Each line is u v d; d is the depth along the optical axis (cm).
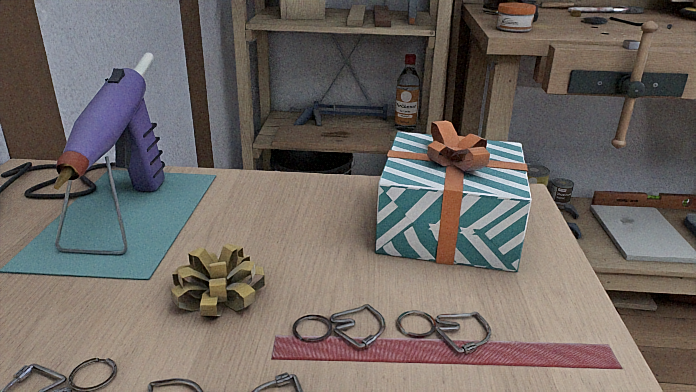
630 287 170.0
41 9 77.8
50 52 80.3
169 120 126.6
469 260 50.7
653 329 175.2
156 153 61.5
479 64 182.6
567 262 52.1
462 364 40.1
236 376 38.6
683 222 191.4
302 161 205.1
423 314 44.5
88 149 47.8
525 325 44.1
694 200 198.2
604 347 42.0
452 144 53.9
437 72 159.8
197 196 61.6
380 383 38.3
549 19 156.8
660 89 126.3
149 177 60.7
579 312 45.7
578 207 199.3
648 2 176.7
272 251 52.6
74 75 86.7
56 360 39.6
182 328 42.8
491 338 42.6
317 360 40.1
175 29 127.7
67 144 47.6
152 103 116.7
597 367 40.2
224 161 174.0
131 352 40.4
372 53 192.4
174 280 46.2
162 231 54.9
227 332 42.5
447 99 184.2
